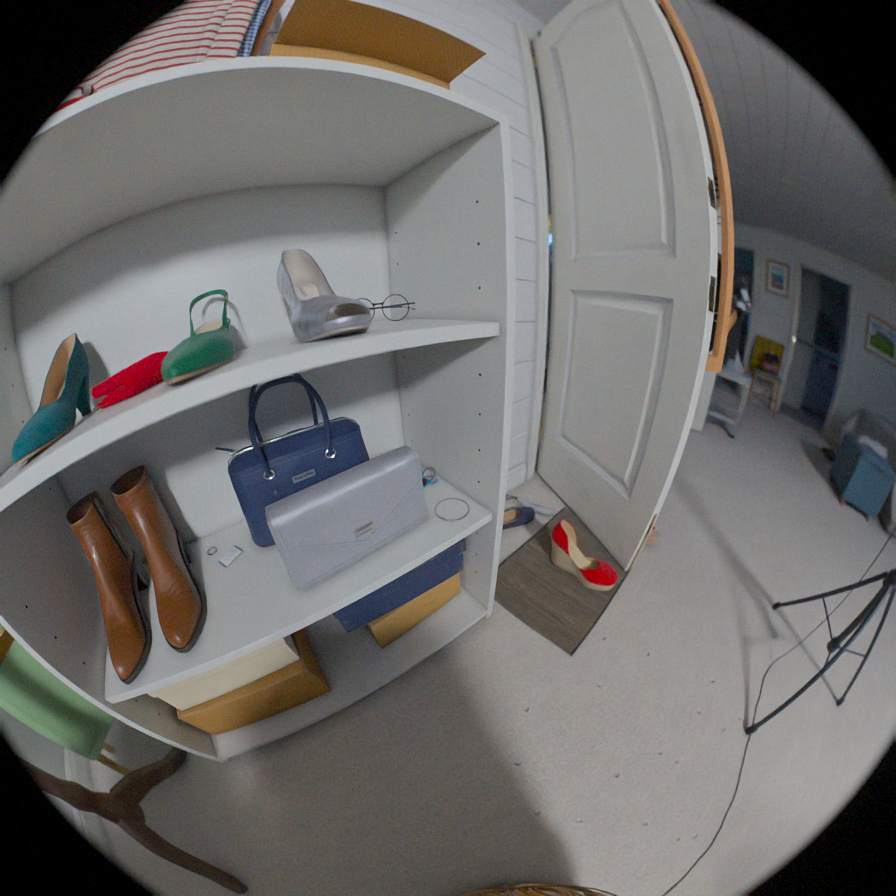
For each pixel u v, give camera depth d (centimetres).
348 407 58.5
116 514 30.7
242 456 39.5
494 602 74.5
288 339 39.3
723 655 45.1
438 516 51.6
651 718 38.9
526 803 28.9
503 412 41.9
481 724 45.8
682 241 38.4
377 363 58.8
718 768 20.4
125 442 30.0
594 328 75.7
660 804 19.9
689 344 46.5
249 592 35.8
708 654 47.3
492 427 44.8
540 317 90.9
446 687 54.0
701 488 110.0
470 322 36.3
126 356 26.1
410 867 16.7
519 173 62.6
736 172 82.9
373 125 20.3
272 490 41.8
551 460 114.4
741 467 122.3
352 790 31.2
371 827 24.2
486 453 48.1
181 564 32.6
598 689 49.0
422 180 34.7
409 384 59.9
